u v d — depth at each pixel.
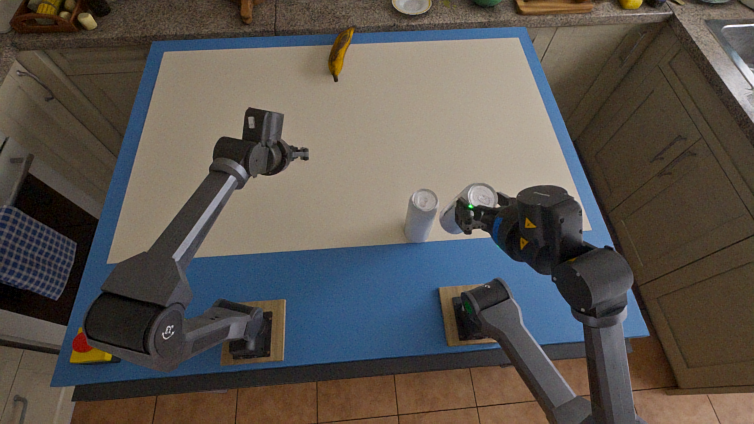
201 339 0.537
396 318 0.838
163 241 0.457
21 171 1.202
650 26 1.484
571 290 0.412
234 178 0.543
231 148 0.562
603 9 1.393
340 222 0.946
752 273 1.222
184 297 0.443
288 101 1.134
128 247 0.905
